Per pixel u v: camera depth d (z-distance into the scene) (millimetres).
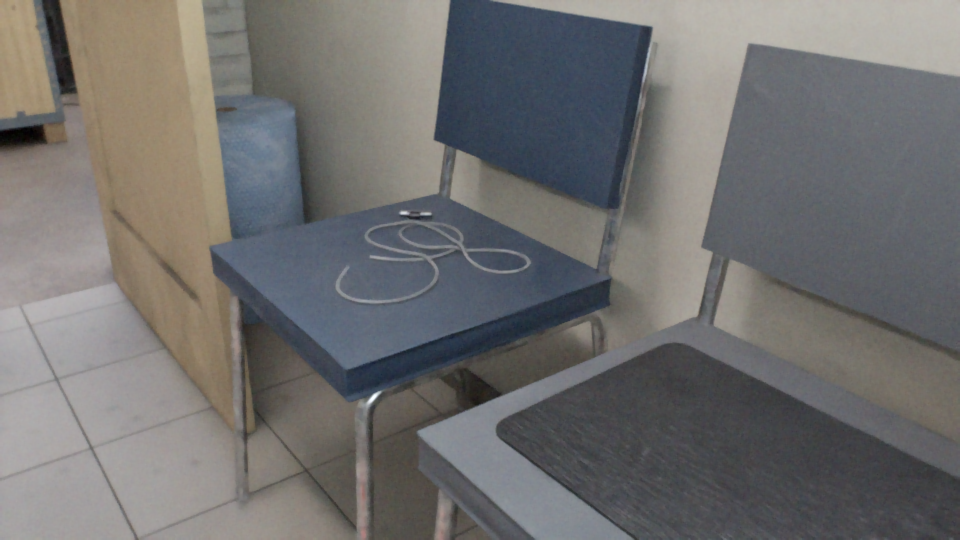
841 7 887
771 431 812
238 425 1360
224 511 1416
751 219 927
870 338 954
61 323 2028
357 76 1798
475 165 1516
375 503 1437
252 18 2189
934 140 762
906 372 928
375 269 1165
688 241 1142
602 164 1102
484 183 1506
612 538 681
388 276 1144
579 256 1339
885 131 796
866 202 816
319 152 2051
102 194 2086
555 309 1097
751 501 718
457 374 1633
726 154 947
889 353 939
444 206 1403
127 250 2004
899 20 841
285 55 2076
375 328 1007
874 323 945
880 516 702
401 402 1724
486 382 1669
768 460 770
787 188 885
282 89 2142
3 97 3316
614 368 919
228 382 1547
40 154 3331
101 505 1428
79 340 1952
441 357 1001
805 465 764
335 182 2018
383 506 1430
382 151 1788
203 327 1599
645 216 1198
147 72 1537
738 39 1000
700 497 722
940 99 756
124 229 1974
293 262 1185
